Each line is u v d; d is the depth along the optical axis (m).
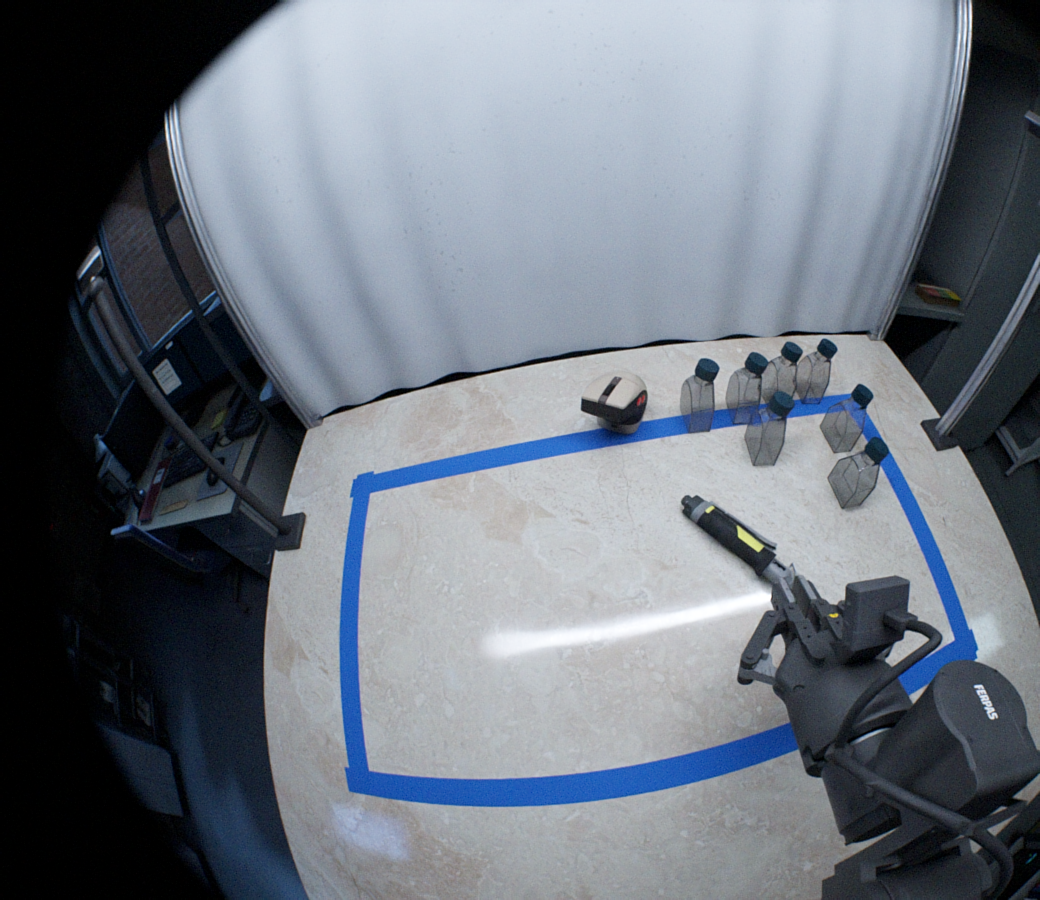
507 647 0.393
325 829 0.224
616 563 0.449
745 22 0.211
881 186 0.420
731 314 0.633
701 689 0.371
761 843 0.269
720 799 0.303
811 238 0.517
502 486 0.504
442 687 0.363
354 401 0.592
